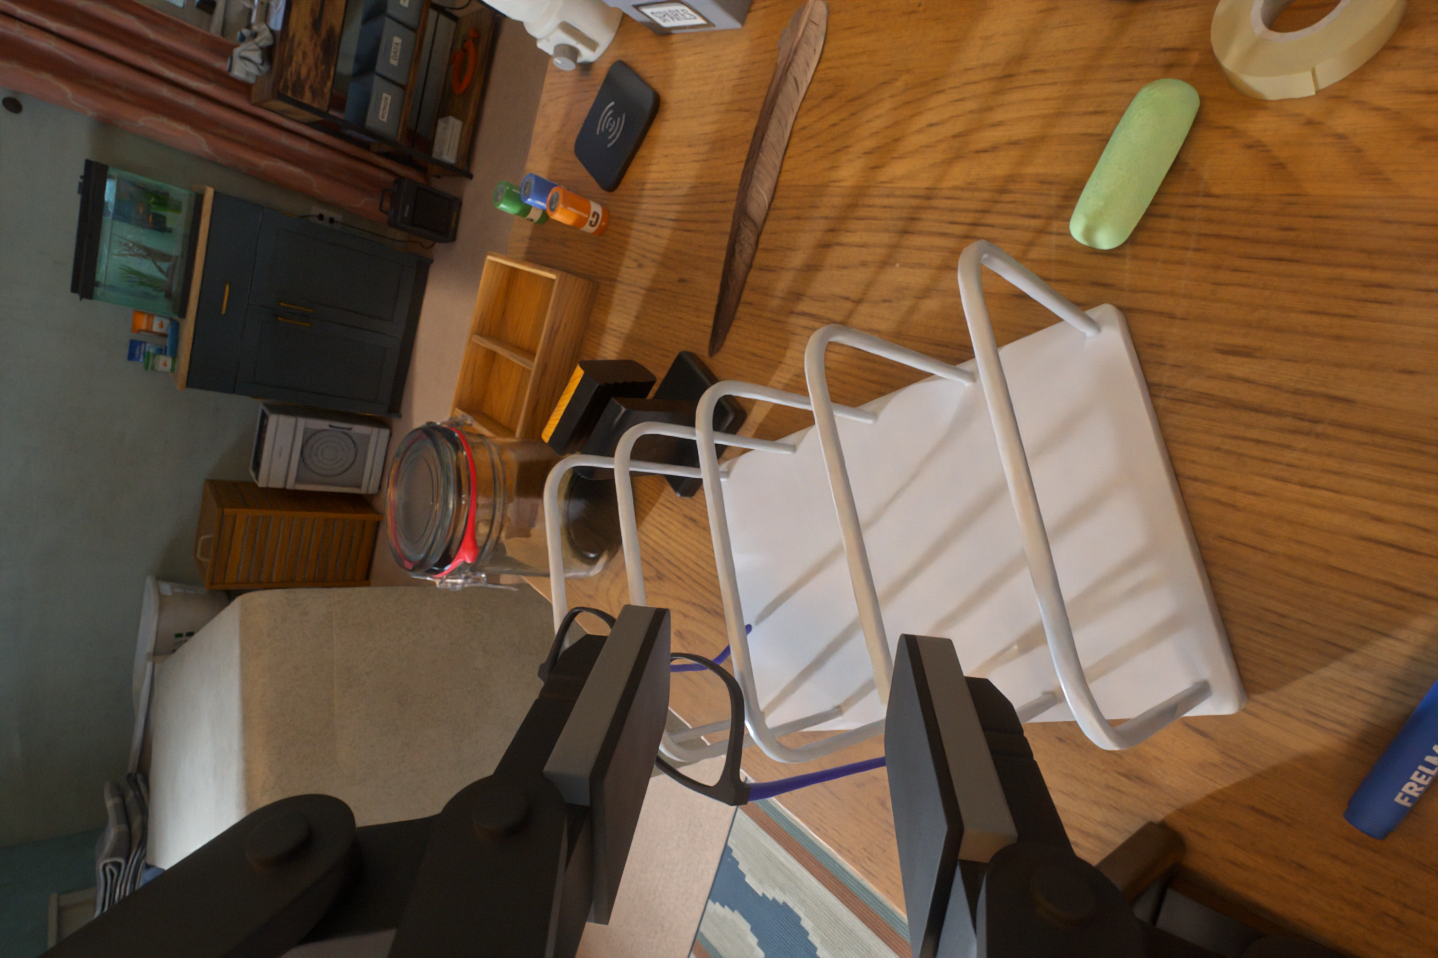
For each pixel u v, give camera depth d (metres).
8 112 2.151
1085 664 0.294
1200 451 0.286
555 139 0.682
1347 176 0.260
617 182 0.594
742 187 0.487
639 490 0.546
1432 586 0.236
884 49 0.413
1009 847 0.064
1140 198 0.292
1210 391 0.285
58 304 2.363
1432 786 0.232
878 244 0.405
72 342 2.417
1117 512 0.290
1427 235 0.243
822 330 0.250
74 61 2.122
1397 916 0.236
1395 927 0.236
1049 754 0.318
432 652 1.063
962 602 0.334
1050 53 0.342
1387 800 0.231
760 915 1.354
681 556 0.505
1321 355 0.261
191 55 2.269
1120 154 0.291
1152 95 0.285
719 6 0.483
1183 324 0.293
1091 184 0.301
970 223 0.365
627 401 0.408
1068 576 0.301
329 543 2.838
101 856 2.392
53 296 2.349
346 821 0.064
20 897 2.597
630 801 0.087
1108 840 0.298
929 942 0.073
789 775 0.421
